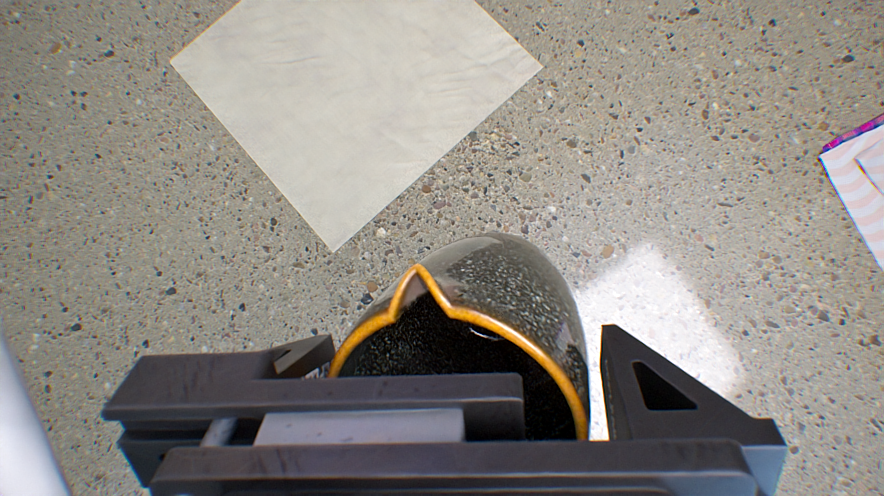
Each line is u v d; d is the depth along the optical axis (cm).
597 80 55.3
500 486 10.0
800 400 48.9
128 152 58.1
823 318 49.9
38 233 57.4
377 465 10.3
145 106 58.8
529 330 14.7
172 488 10.7
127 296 55.5
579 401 14.6
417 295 15.4
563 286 18.7
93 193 57.6
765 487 13.4
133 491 52.3
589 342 51.2
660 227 52.4
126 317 55.1
